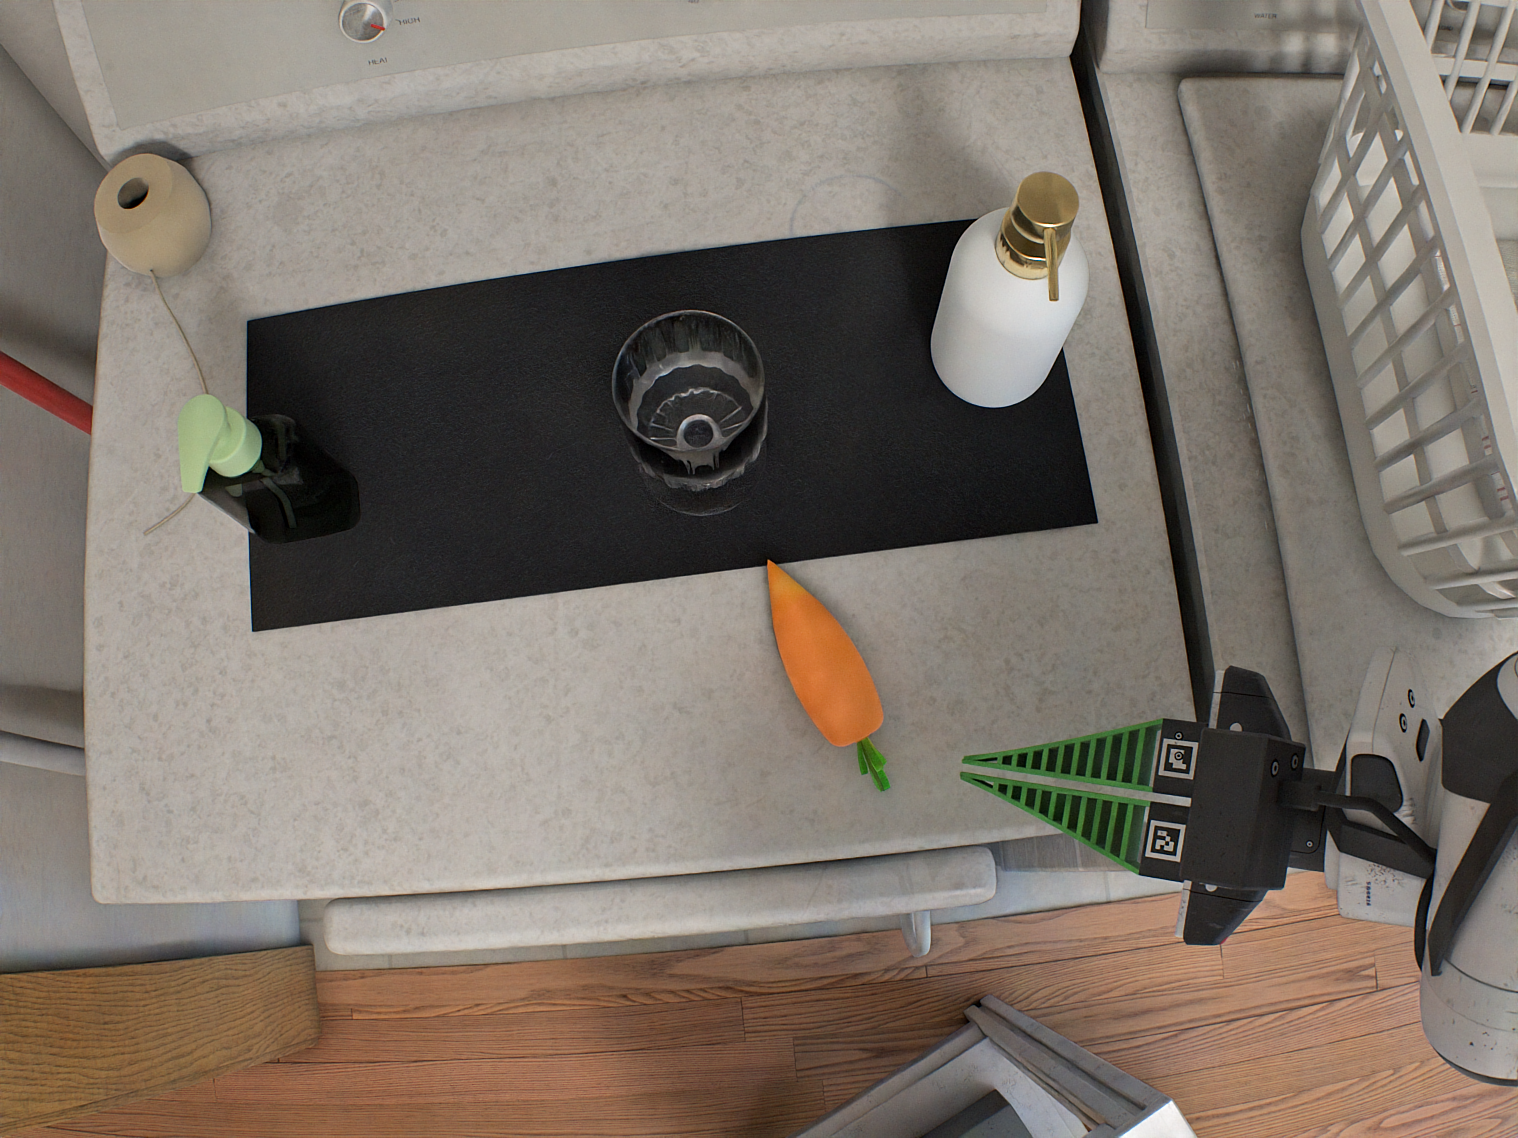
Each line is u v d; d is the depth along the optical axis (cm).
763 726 75.2
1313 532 75.1
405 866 73.6
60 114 109.9
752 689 75.7
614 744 75.1
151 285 82.1
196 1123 155.1
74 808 107.4
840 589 76.9
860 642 76.2
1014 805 67.1
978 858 87.2
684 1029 158.3
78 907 105.0
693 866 73.6
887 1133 141.2
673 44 81.1
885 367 79.7
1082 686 75.5
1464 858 42.5
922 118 83.9
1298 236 79.5
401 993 159.0
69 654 110.1
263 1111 155.7
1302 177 80.5
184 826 74.1
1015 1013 136.2
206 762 75.0
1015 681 75.6
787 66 84.1
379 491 78.3
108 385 80.5
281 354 80.4
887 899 86.6
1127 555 77.2
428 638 76.6
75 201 114.7
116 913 112.3
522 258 81.9
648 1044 157.9
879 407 79.1
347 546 77.6
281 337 80.7
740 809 74.2
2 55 96.7
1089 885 161.7
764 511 77.7
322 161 83.9
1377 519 71.7
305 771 74.8
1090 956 159.7
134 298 81.9
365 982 159.3
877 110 84.1
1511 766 39.8
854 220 82.2
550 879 73.6
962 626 76.4
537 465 78.5
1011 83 84.5
